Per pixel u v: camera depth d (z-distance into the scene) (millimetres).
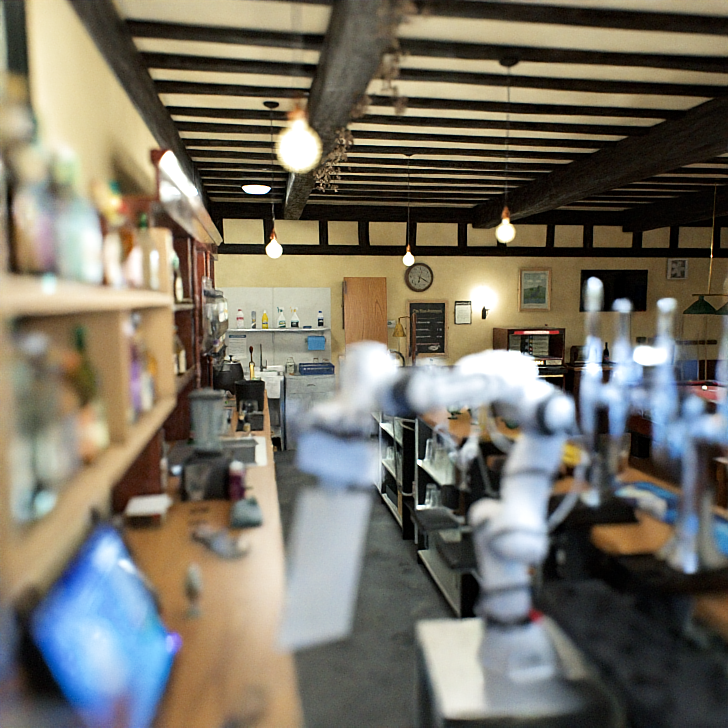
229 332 7736
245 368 7794
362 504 1357
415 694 2836
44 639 753
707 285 8843
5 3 1384
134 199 2192
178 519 2227
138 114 3006
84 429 1263
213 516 2255
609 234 8511
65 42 1872
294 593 1213
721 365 9001
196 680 1285
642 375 1380
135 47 2894
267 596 1643
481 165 5527
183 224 2862
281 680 1282
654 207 7853
